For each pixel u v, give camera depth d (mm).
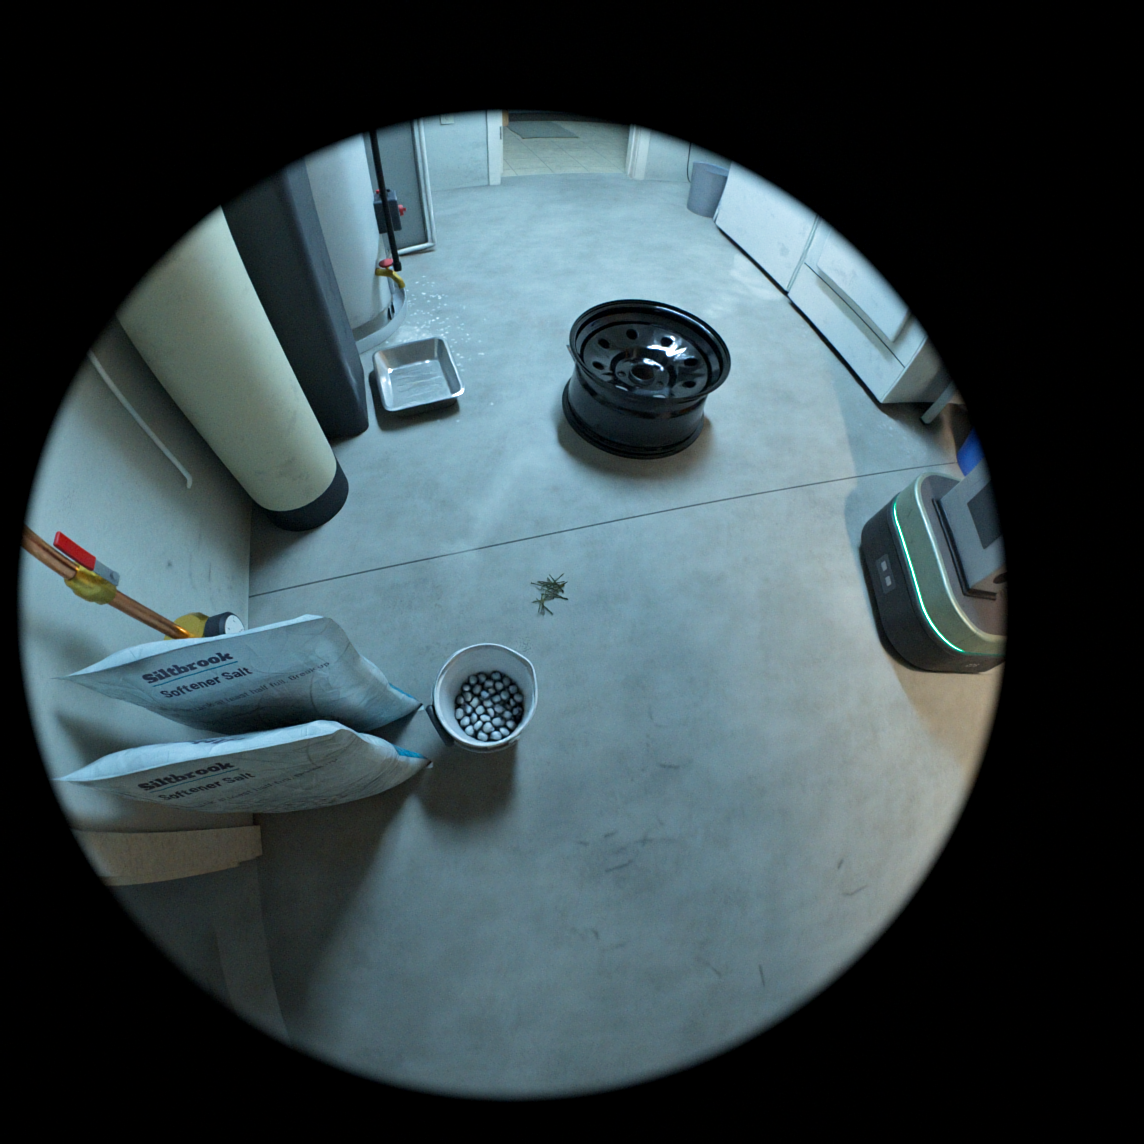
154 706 549
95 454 617
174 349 644
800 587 1108
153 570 743
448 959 783
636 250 1800
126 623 648
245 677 534
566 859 860
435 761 939
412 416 1353
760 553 1149
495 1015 740
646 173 2181
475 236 1847
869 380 1391
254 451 897
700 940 791
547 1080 681
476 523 1188
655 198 2083
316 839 872
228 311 658
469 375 1430
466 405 1371
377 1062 691
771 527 1184
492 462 1275
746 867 845
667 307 1253
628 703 989
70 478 553
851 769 919
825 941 771
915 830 851
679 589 1106
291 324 955
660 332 1277
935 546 866
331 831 879
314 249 888
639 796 908
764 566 1133
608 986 761
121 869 482
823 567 1133
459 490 1233
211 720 592
